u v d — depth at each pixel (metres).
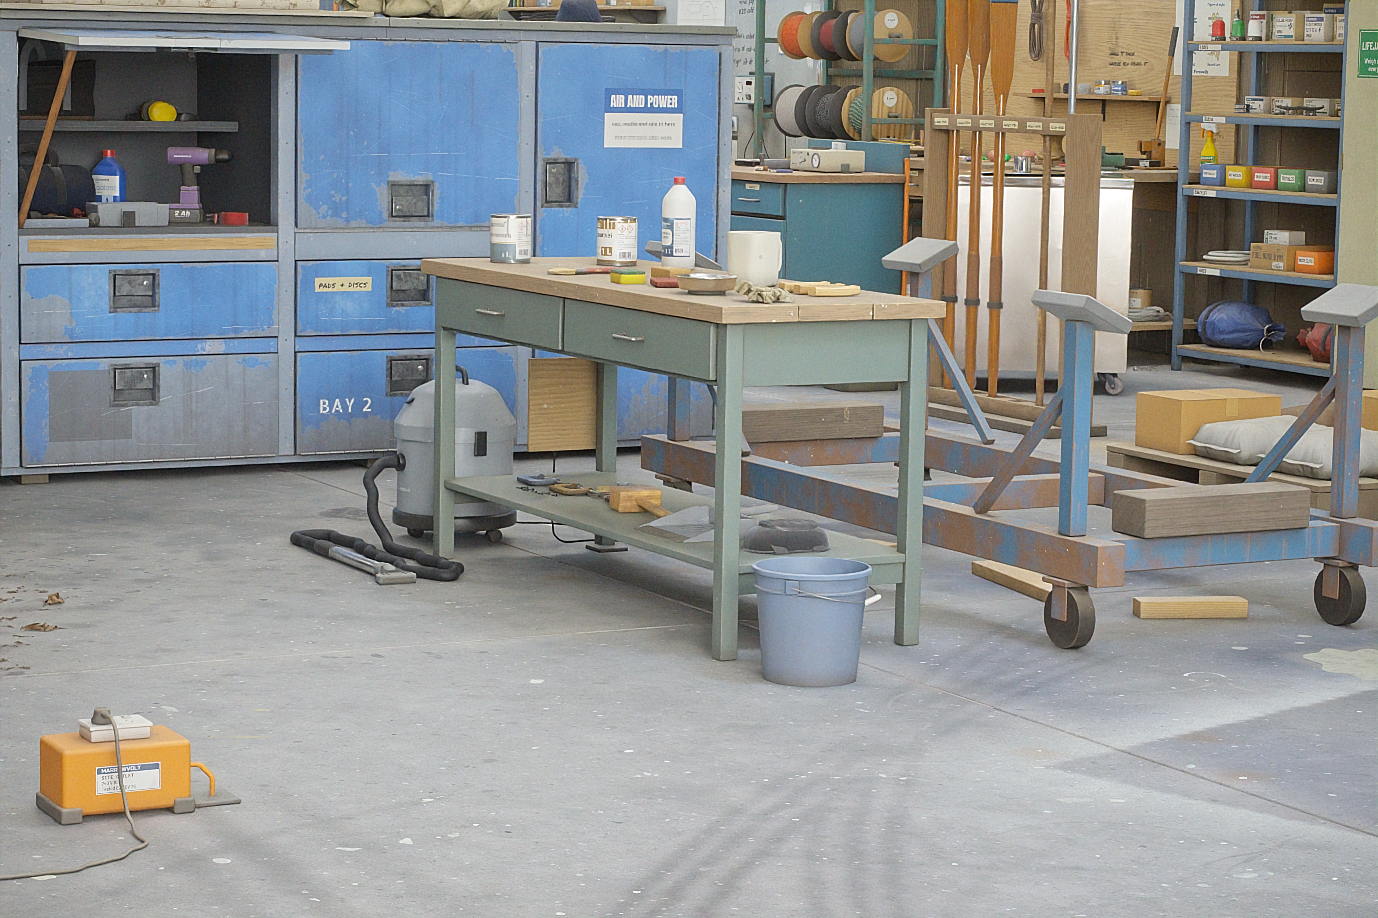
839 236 13.486
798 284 7.608
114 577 8.279
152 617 7.705
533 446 8.813
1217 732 6.591
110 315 10.029
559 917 5.079
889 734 6.514
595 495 8.329
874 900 5.218
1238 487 7.717
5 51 9.785
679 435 9.192
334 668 7.107
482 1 10.912
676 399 9.173
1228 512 7.616
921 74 17.014
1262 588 8.439
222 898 5.155
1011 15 12.117
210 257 10.181
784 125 17.633
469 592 8.149
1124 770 6.218
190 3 10.031
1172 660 7.386
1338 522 7.834
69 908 5.077
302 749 6.273
